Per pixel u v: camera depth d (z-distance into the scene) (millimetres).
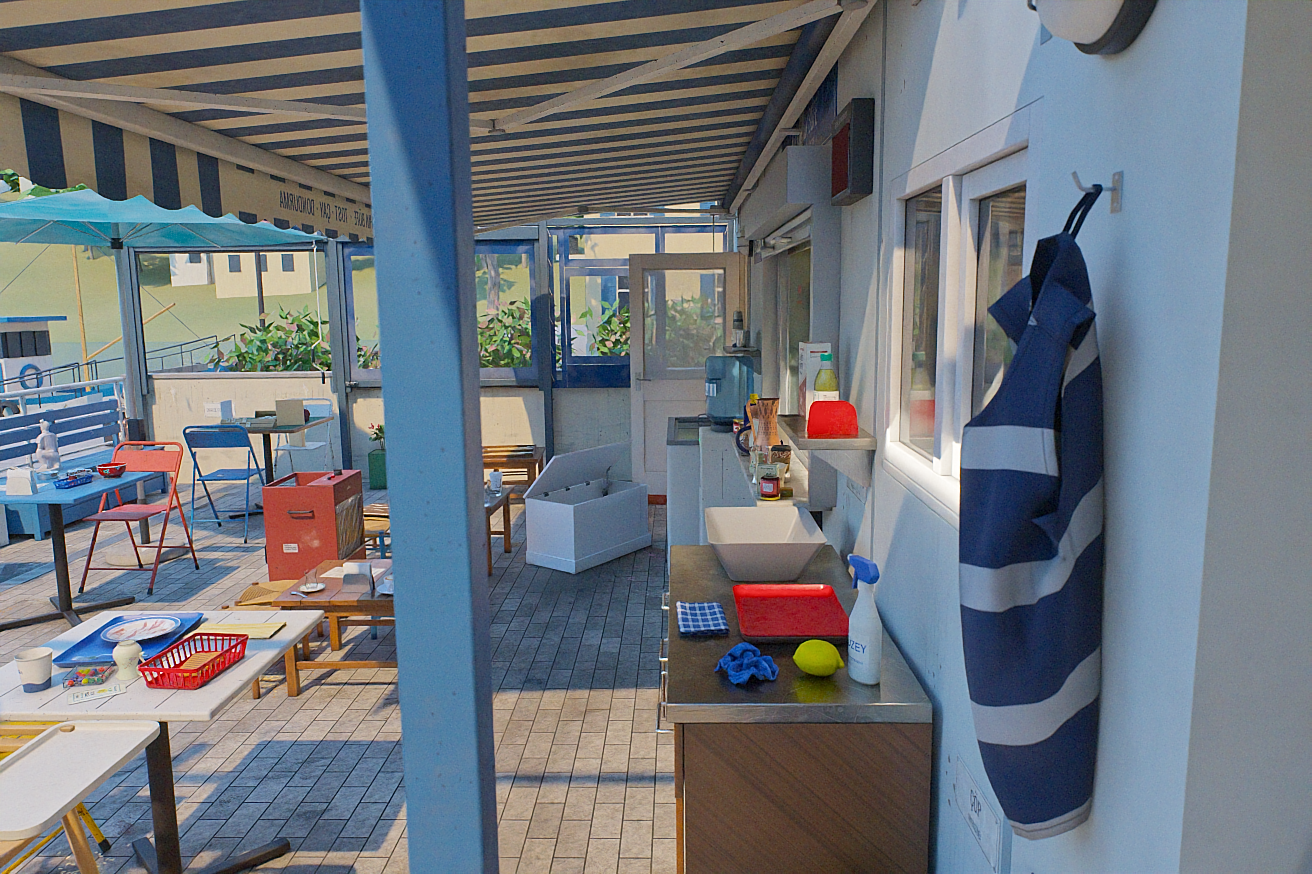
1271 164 817
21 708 2129
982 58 1486
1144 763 986
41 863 2733
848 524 2694
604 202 6731
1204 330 867
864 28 2408
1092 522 1052
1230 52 823
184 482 8519
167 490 8101
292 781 3185
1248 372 844
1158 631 955
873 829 1770
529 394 8323
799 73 2954
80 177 2612
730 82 3297
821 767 1753
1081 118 1126
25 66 2303
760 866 1787
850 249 2628
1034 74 1272
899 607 2078
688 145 4545
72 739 1942
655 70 2506
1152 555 965
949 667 1696
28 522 6486
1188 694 899
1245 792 905
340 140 3616
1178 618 916
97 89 2279
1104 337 1070
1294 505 862
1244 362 843
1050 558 1049
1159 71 943
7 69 2241
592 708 3726
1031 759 1075
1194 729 897
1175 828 925
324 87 2818
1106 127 1060
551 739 3467
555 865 2694
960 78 1602
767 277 4485
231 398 8391
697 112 3753
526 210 6734
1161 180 941
